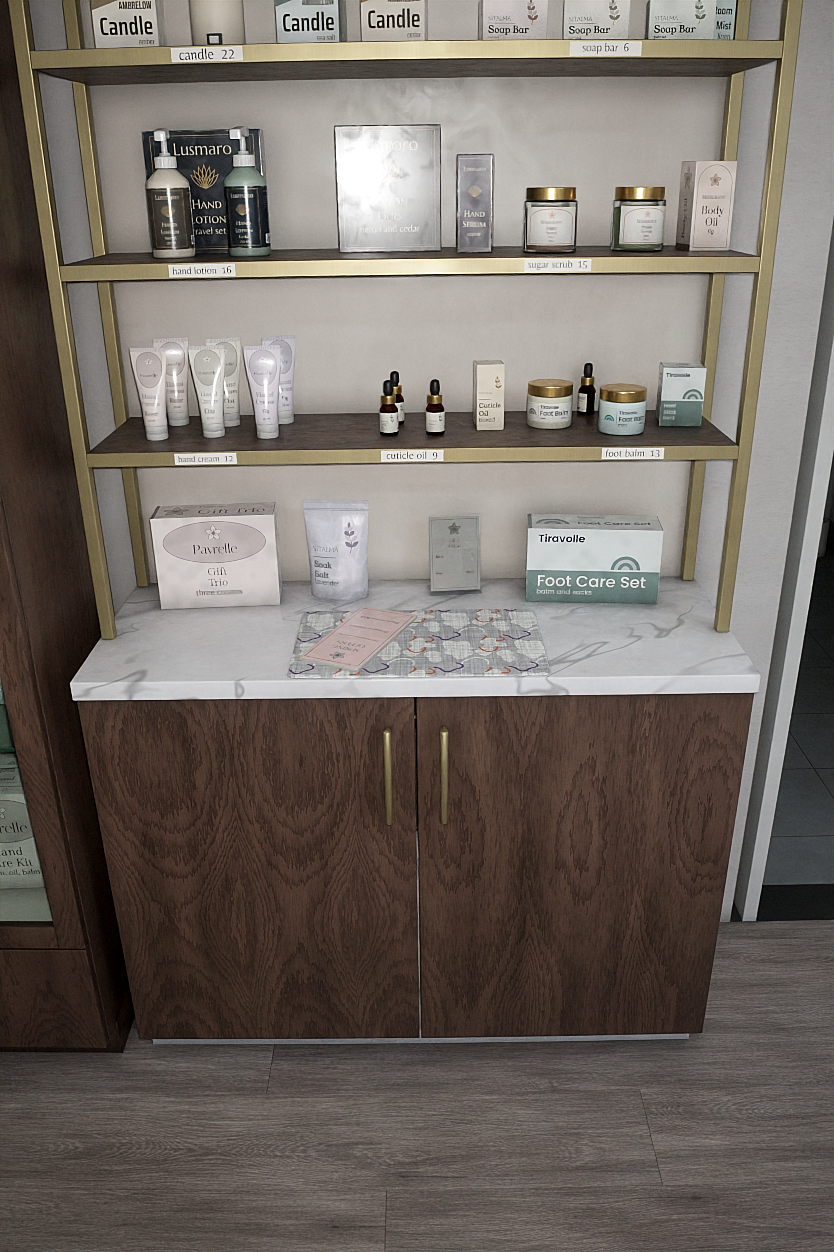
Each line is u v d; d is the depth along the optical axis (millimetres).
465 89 1454
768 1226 1488
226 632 1582
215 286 1570
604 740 1484
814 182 1511
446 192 1514
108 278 1334
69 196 1518
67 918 1600
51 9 1411
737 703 1459
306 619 1620
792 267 1564
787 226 1538
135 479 1690
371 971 1673
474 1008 1708
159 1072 1773
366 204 1417
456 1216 1515
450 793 1523
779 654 1883
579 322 1595
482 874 1588
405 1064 1786
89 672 1459
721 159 1486
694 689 1435
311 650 1500
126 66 1230
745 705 1460
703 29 1262
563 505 1723
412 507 1724
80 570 1628
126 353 1613
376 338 1605
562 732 1478
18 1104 1708
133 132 1476
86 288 1576
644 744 1487
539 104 1462
